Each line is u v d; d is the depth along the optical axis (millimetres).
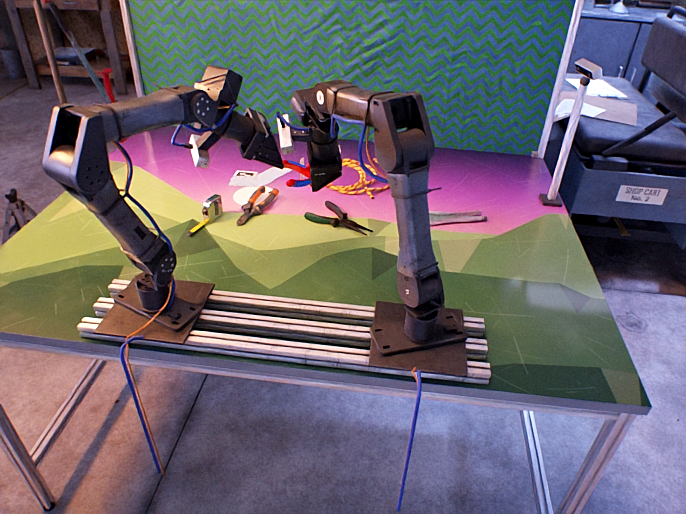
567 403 968
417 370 958
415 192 893
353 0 1640
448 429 1828
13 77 4862
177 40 1777
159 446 1726
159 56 1816
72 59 4567
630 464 1732
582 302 1193
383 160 882
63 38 4878
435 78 1751
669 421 1883
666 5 4066
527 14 1603
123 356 971
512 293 1211
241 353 1010
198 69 1828
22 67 4848
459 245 1368
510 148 1862
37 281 1179
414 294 952
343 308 1106
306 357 994
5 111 4168
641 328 2299
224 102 1025
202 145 1058
